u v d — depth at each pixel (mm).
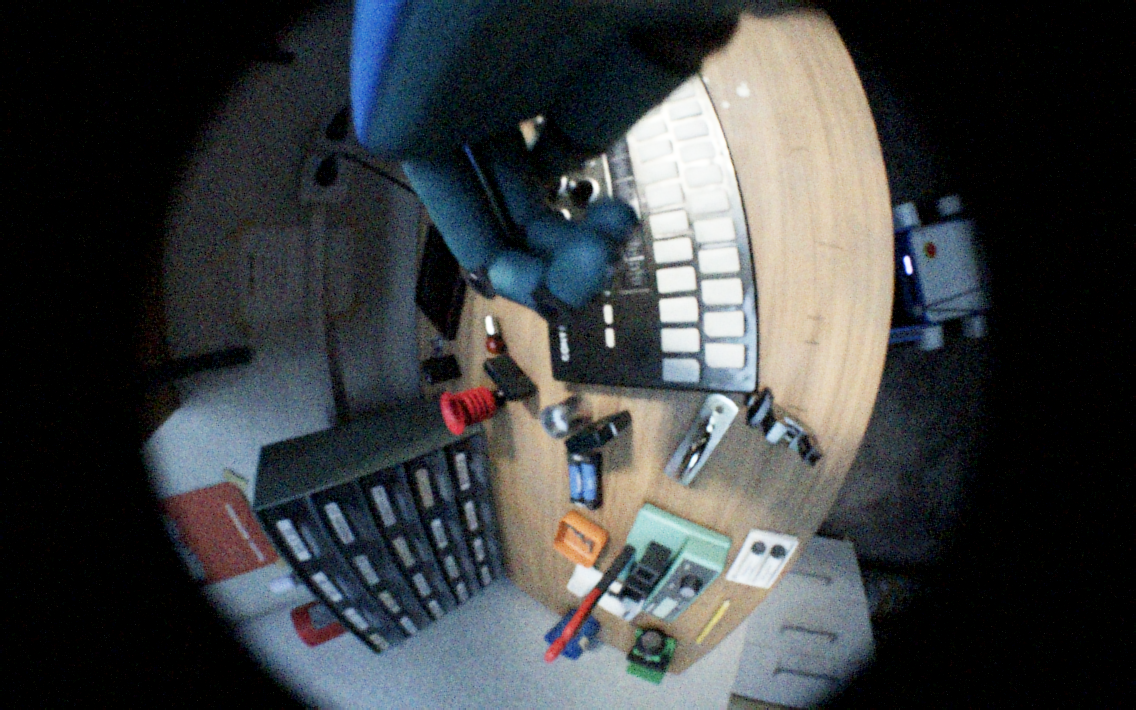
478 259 74
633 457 236
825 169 101
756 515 166
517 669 259
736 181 132
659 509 217
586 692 218
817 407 135
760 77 103
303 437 255
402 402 486
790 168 118
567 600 343
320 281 309
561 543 303
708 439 164
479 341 351
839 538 605
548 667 268
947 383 318
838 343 121
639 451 231
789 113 102
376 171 255
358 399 406
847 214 100
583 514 285
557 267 58
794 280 137
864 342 108
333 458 235
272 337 262
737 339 153
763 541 158
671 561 200
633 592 203
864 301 105
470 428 364
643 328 194
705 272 158
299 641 153
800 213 123
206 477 147
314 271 297
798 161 112
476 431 360
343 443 270
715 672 214
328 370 343
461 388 400
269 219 217
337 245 327
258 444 241
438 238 369
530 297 72
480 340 349
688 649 208
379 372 439
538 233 78
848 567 430
